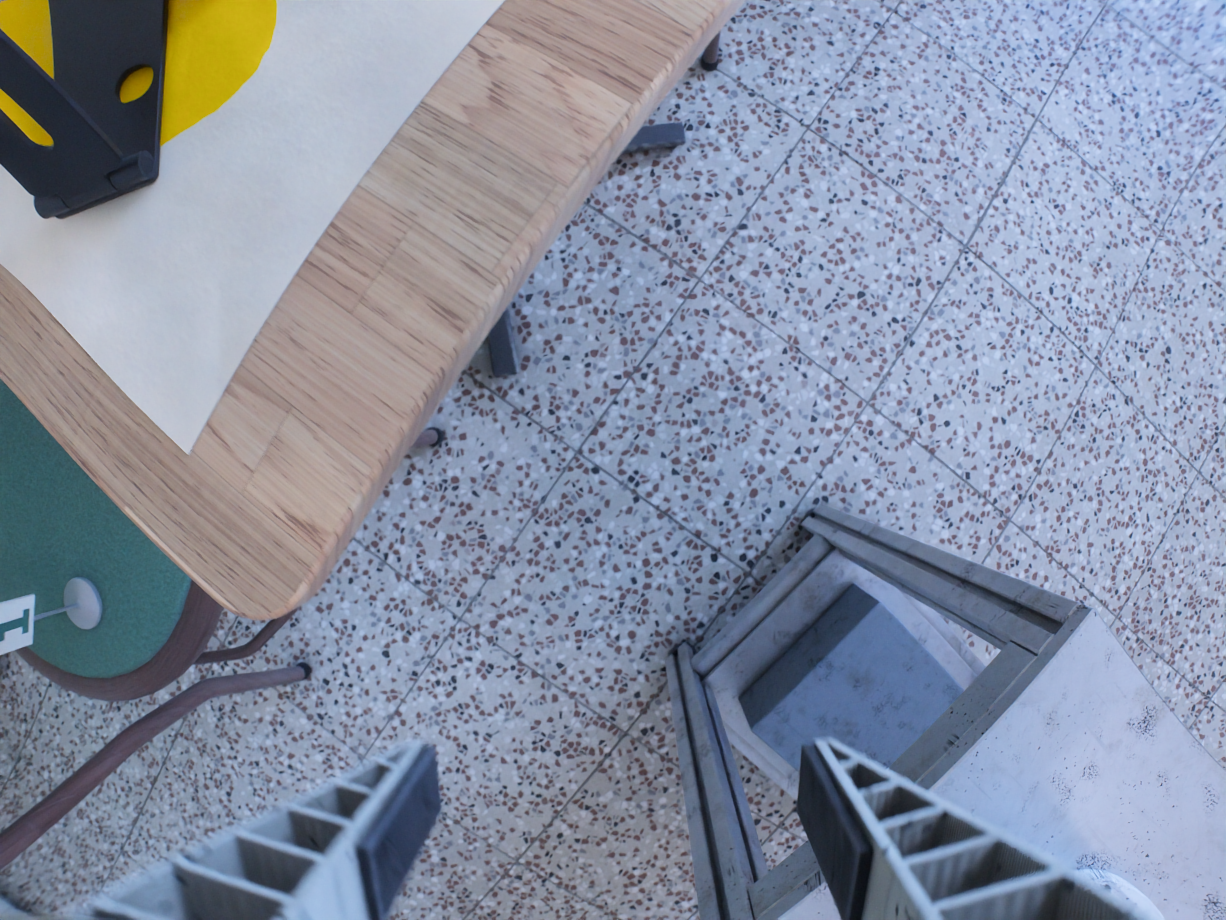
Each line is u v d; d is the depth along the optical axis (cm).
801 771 10.0
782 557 98.1
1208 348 92.5
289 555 25.7
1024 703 32.9
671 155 97.0
